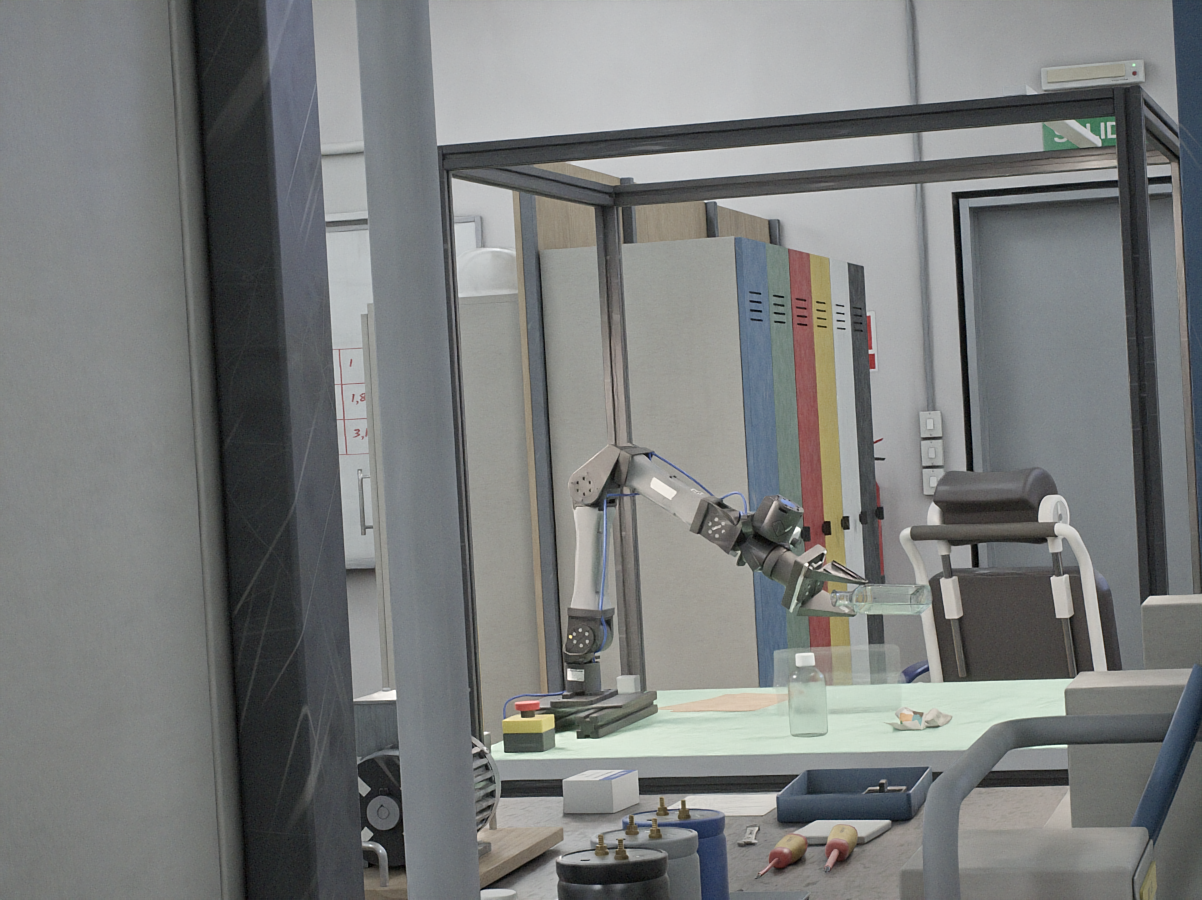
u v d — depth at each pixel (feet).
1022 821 11.552
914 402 32.739
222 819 2.618
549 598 23.013
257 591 2.630
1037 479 20.537
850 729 15.549
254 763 2.636
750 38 33.082
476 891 3.949
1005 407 32.946
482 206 33.973
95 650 2.371
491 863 10.661
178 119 2.604
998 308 32.928
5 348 2.240
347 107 34.362
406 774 3.935
